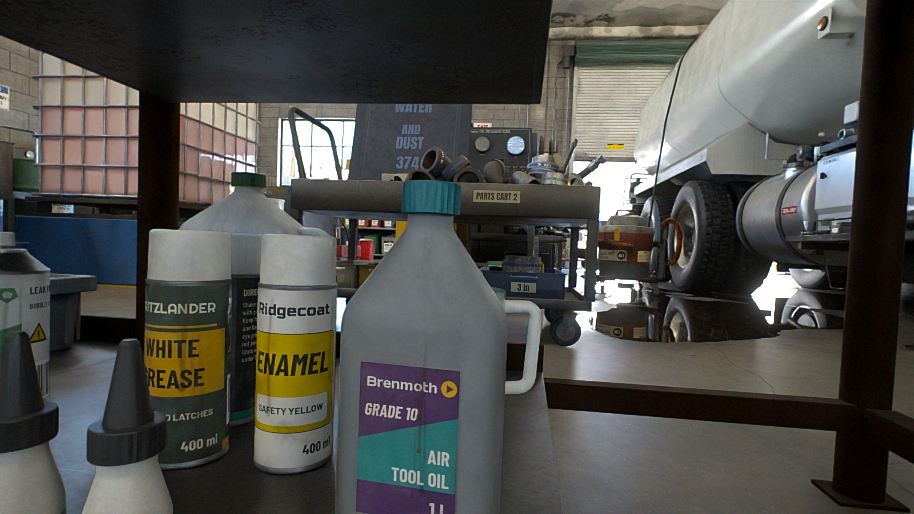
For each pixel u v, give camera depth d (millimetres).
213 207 679
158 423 242
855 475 671
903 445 590
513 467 425
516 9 424
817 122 3304
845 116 2579
